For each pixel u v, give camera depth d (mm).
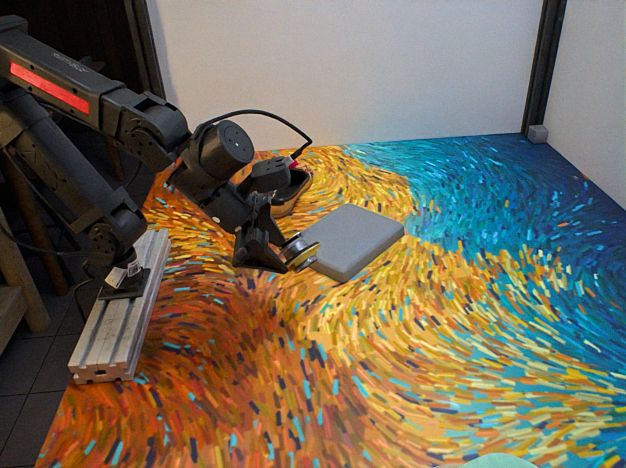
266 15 1163
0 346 1787
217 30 1172
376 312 797
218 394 675
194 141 609
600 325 748
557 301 798
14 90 663
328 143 1349
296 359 722
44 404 1779
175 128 633
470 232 974
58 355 1979
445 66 1260
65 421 647
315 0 1154
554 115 1262
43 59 611
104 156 3616
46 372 1906
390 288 845
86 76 624
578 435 597
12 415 1743
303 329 772
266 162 674
